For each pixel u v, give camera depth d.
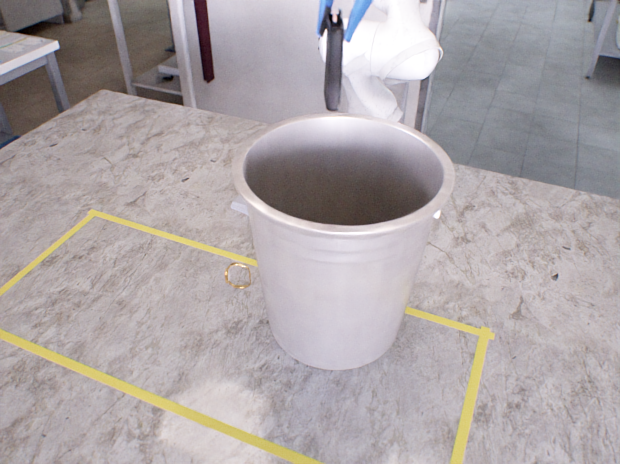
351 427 0.787
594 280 1.034
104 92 1.714
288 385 0.844
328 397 0.827
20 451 0.751
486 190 1.278
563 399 0.823
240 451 0.756
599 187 2.905
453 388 0.840
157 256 1.086
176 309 0.971
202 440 0.769
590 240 1.131
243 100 3.071
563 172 3.023
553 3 5.746
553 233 1.149
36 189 1.275
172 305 0.979
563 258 1.085
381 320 0.787
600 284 1.025
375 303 0.747
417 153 0.813
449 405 0.816
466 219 1.187
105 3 5.661
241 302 0.986
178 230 1.153
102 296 0.996
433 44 1.032
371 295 0.730
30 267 1.057
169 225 1.166
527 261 1.077
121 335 0.922
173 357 0.886
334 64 0.603
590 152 3.204
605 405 0.814
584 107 3.697
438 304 0.983
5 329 0.930
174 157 1.393
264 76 2.914
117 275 1.041
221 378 0.854
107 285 1.019
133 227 1.160
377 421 0.794
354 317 0.757
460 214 1.202
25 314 0.959
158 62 4.312
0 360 0.877
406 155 0.835
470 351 0.898
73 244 1.114
